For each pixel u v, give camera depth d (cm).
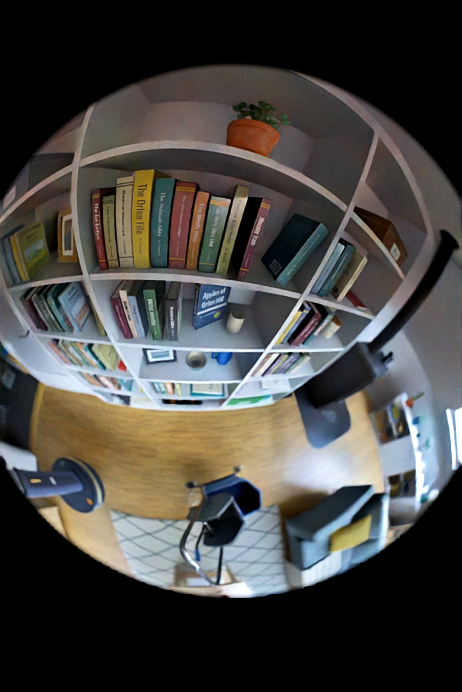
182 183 18.2
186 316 61.5
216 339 57.5
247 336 62.6
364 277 61.0
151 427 108.6
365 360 103.5
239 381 83.2
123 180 13.8
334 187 21.2
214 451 109.5
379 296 52.7
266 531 50.9
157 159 15.5
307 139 18.0
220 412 137.3
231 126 11.0
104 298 34.0
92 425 84.7
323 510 48.8
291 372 91.9
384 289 49.1
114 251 24.5
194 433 117.0
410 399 96.4
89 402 97.5
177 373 76.2
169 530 40.1
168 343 50.8
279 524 56.8
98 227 18.5
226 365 87.5
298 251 31.7
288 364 82.3
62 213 15.2
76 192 9.2
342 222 23.0
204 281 33.4
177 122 12.3
